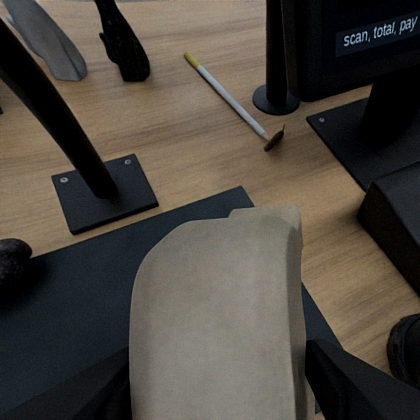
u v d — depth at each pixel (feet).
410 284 1.032
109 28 1.270
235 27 1.702
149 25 1.632
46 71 1.386
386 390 0.211
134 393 0.231
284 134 1.342
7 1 1.225
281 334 0.225
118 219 1.064
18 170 1.134
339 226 1.134
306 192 1.199
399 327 0.872
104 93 1.366
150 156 1.219
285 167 1.252
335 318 0.965
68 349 0.856
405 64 0.806
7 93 1.299
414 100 1.258
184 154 1.239
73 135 0.874
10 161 1.149
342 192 1.214
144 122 1.304
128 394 0.238
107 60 1.470
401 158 1.300
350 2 0.649
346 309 0.982
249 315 0.220
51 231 1.031
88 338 0.872
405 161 1.294
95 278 0.956
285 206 0.509
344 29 0.675
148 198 1.092
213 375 0.219
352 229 1.132
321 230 1.119
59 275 0.952
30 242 1.007
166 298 0.227
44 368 0.832
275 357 0.221
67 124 0.849
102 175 1.009
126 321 0.901
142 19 1.647
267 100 1.422
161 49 1.551
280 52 1.233
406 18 0.734
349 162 1.266
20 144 1.190
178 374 0.220
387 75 0.802
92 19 1.591
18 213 1.053
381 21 0.707
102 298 0.928
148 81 1.430
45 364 0.836
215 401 0.219
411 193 0.984
